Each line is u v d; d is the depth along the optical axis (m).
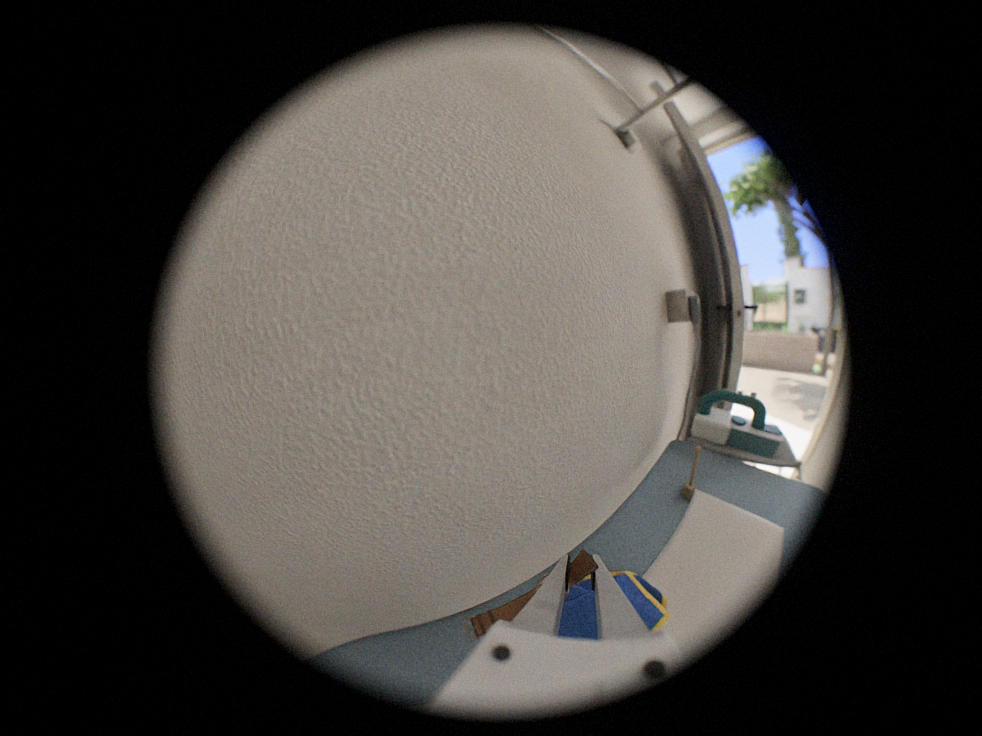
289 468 0.064
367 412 0.087
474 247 0.099
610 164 0.153
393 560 0.099
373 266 0.077
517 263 0.113
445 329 0.100
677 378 0.333
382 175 0.064
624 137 0.160
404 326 0.090
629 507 0.207
